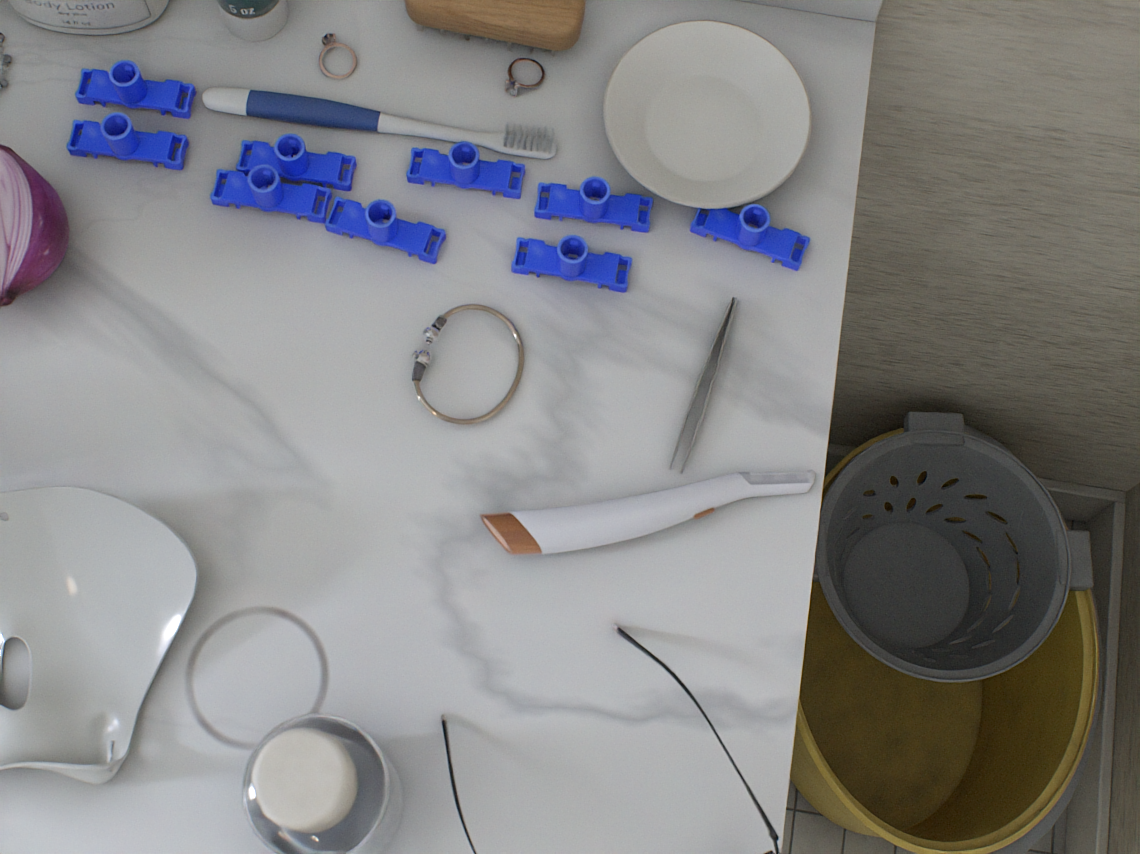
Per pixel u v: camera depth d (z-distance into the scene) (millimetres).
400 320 777
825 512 1326
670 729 719
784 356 777
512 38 804
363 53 823
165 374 765
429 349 773
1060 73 880
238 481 750
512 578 738
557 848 701
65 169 798
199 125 808
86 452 752
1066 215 1035
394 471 753
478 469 755
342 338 774
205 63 819
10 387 761
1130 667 1459
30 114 807
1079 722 1309
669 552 744
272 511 746
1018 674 1472
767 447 762
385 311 779
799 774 1461
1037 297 1161
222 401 762
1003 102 918
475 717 718
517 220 796
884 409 1440
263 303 778
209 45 822
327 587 735
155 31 824
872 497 1402
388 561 739
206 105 806
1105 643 1503
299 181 799
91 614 725
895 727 1553
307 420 760
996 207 1040
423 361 763
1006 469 1346
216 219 792
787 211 801
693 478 756
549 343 776
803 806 1531
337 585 735
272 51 822
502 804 706
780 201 803
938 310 1212
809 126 789
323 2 832
